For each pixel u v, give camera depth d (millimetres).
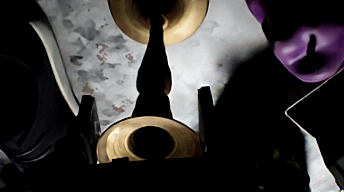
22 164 422
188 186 165
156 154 257
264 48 429
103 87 462
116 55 434
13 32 353
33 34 377
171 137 247
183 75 451
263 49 429
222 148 199
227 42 424
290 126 501
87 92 467
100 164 184
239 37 420
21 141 371
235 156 204
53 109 402
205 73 450
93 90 465
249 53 433
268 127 502
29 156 404
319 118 420
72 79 455
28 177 195
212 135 217
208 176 171
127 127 235
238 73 449
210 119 216
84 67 444
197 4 383
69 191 167
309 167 551
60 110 415
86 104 235
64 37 420
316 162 545
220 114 233
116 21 396
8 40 343
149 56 301
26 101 443
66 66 443
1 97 437
